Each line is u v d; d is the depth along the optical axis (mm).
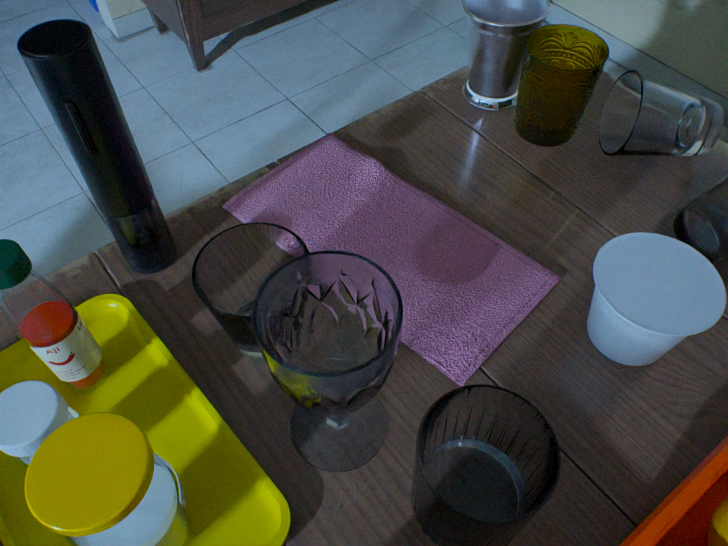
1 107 1889
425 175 631
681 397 479
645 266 466
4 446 361
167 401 476
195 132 1813
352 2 2248
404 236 574
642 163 640
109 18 2076
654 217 594
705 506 425
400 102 703
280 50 2065
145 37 2117
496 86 670
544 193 614
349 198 603
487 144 659
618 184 621
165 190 1668
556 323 521
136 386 484
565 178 627
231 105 1889
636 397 480
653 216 595
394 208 594
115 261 565
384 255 560
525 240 577
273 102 1897
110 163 451
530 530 420
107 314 525
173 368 484
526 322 522
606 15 1970
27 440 363
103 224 1595
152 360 498
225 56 2046
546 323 521
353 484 440
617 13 1935
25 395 381
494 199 610
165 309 532
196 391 472
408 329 513
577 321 522
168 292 543
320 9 2220
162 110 1876
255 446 457
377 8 2222
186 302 537
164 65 2017
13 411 374
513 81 670
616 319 455
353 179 619
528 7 655
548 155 648
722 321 522
